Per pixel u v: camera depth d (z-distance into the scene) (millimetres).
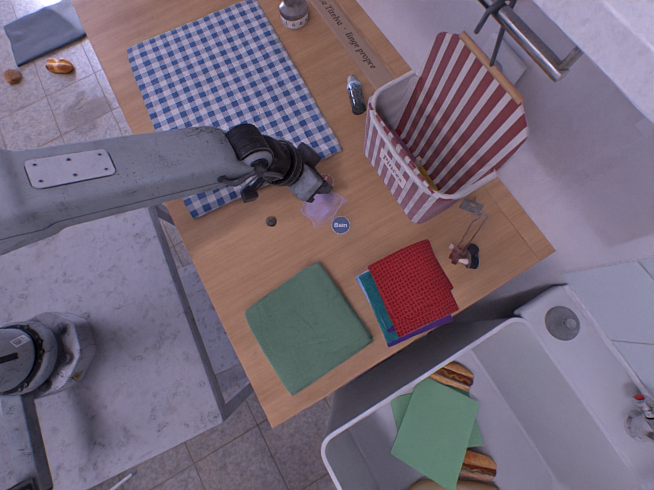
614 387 532
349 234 572
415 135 506
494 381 811
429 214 442
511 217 571
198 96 650
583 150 418
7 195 226
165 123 637
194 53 680
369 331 529
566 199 482
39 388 546
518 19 225
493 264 550
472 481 750
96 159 269
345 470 583
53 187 245
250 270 561
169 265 661
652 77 139
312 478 1256
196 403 587
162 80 664
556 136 443
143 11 719
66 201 247
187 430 576
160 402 589
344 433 742
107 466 565
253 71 661
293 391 492
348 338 509
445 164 473
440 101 414
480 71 331
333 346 507
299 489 1248
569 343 552
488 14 230
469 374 782
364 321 533
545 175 494
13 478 563
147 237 671
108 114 1713
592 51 155
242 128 352
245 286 554
